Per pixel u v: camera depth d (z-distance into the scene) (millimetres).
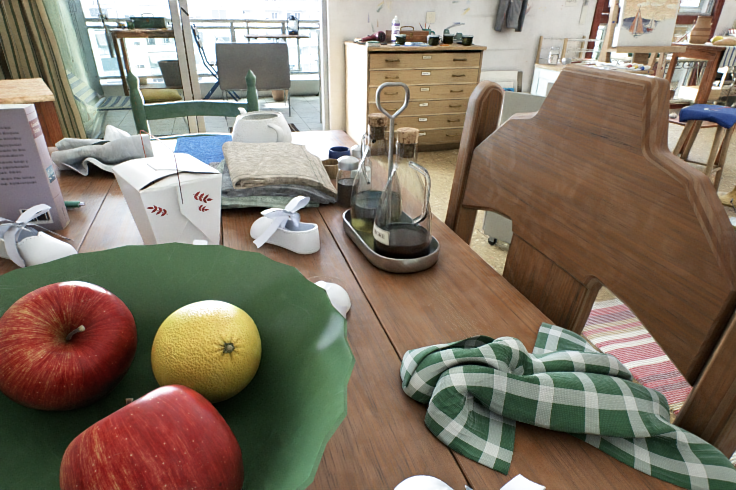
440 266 593
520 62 4256
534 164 537
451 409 354
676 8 3016
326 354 255
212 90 5229
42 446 267
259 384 293
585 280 472
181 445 186
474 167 660
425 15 3807
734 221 2376
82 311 262
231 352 246
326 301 283
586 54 4415
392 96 3401
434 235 674
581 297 483
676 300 378
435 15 3831
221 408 292
